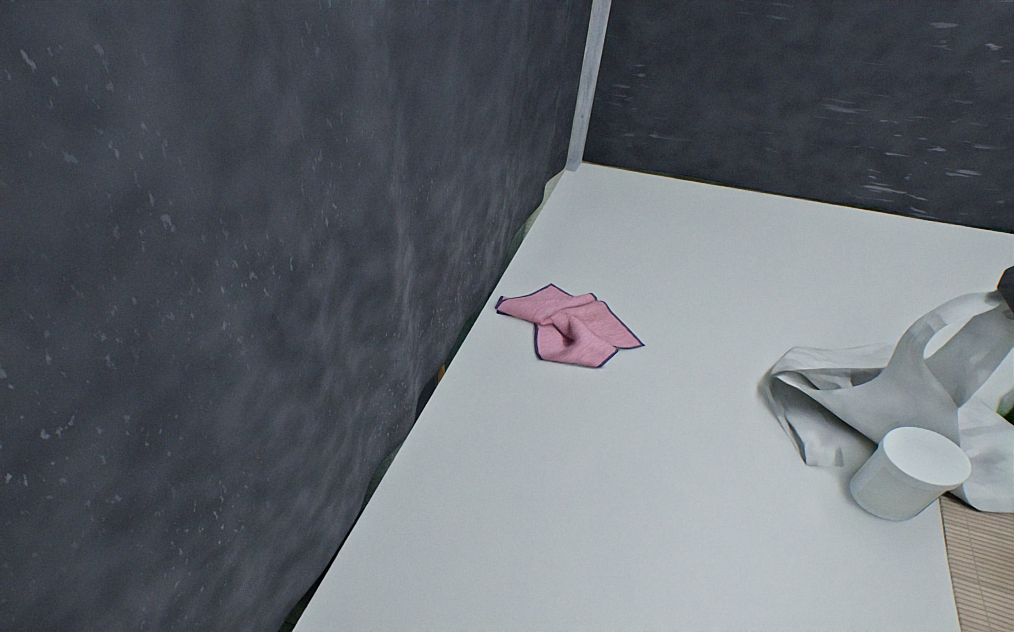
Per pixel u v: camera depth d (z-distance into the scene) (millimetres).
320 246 471
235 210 361
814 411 838
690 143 1195
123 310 317
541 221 1131
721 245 1090
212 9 304
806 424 815
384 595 661
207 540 458
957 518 734
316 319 489
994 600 672
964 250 1092
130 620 403
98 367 314
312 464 564
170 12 283
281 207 402
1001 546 713
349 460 647
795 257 1070
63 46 246
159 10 277
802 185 1180
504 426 812
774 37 1028
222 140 335
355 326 577
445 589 666
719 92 1115
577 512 730
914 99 1034
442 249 729
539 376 873
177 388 372
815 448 786
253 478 484
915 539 719
